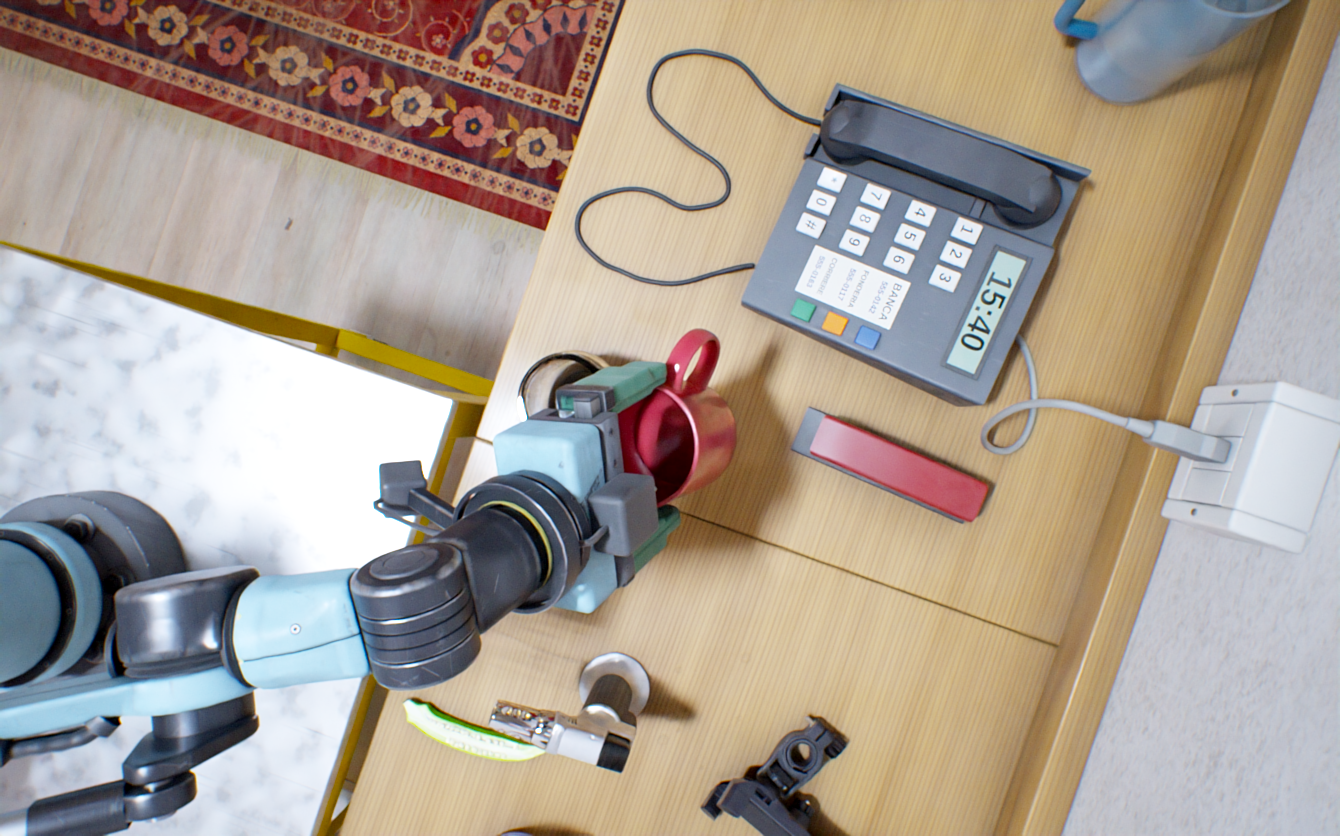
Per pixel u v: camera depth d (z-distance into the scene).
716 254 0.738
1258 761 0.491
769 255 0.710
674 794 0.731
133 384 0.733
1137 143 0.717
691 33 0.744
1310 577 0.499
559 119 1.660
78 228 1.725
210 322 0.729
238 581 0.367
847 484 0.727
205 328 0.729
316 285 1.690
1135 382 0.713
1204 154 0.714
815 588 0.727
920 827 0.717
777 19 0.739
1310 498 0.511
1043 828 0.662
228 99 1.704
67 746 0.345
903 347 0.675
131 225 1.718
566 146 1.658
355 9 1.691
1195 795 0.532
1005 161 0.644
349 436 0.719
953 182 0.658
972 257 0.669
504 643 0.743
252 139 1.705
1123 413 0.713
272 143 1.699
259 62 1.702
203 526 0.726
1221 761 0.520
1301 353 0.576
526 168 1.662
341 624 0.353
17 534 0.630
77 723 0.346
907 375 0.676
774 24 0.739
